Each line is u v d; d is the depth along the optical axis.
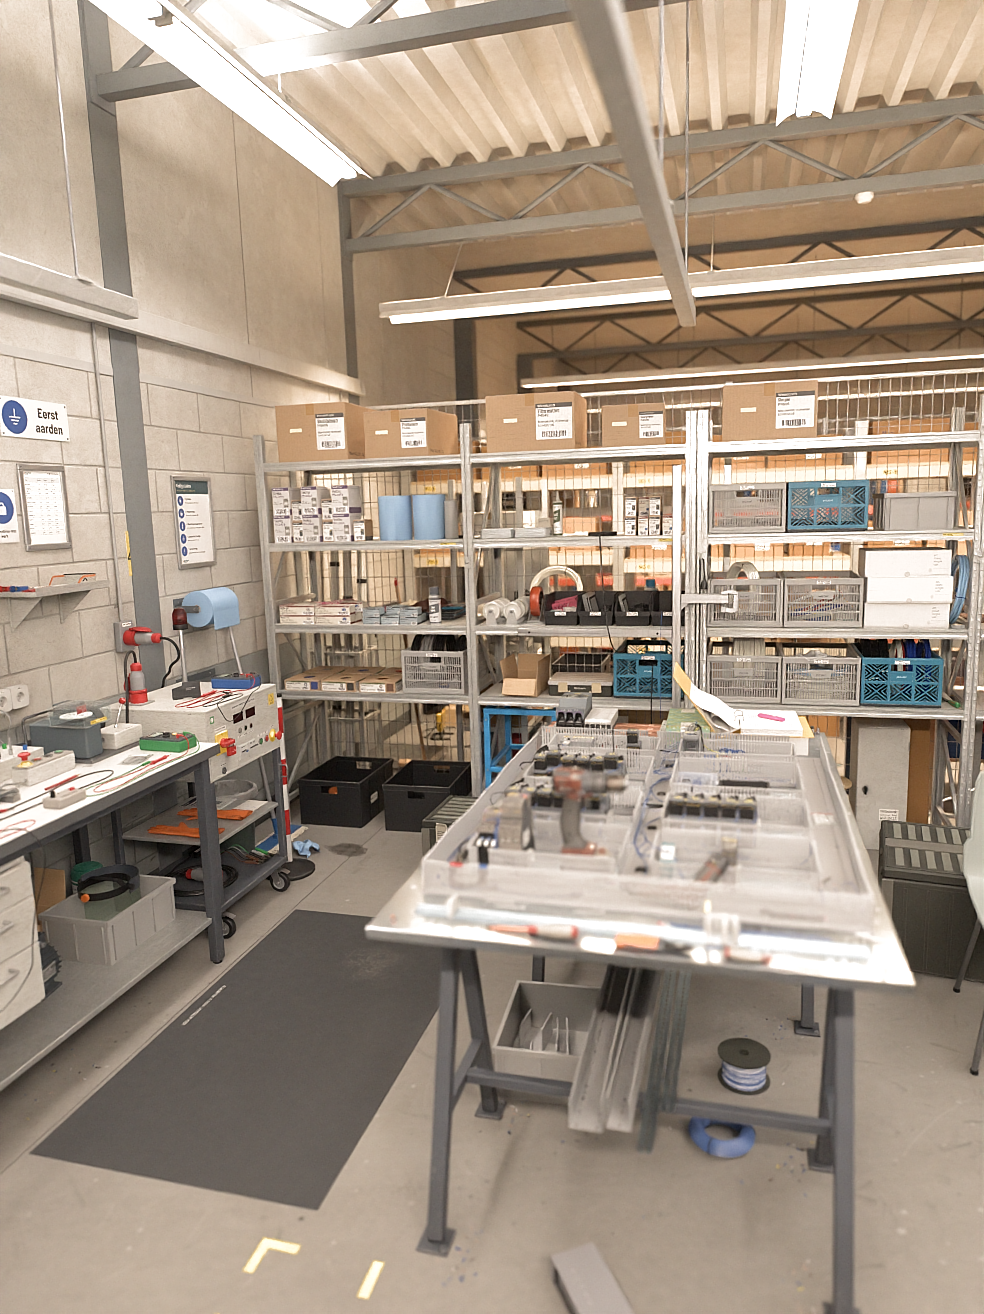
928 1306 1.985
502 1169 2.434
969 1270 2.074
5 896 2.527
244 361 4.868
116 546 3.951
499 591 5.219
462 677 4.759
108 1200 2.365
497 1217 2.270
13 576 3.417
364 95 5.031
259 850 4.272
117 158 3.936
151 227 4.177
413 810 4.984
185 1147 2.549
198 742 3.409
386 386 6.950
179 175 4.377
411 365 7.464
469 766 5.315
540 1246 2.177
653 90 5.074
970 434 3.924
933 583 4.061
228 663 4.861
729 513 4.714
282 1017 3.193
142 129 4.104
